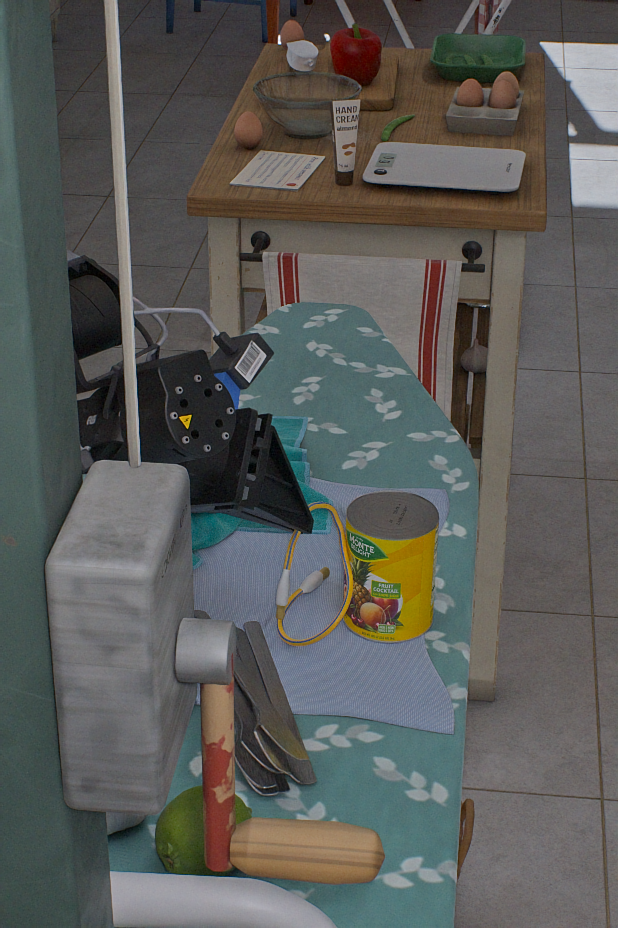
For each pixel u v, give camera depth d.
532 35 6.470
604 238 4.636
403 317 2.419
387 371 1.848
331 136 2.651
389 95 2.773
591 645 2.954
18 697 0.688
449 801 1.227
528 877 2.448
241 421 1.271
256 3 6.303
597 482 3.457
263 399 1.788
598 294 4.299
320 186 2.452
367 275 2.401
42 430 0.634
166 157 5.212
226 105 5.678
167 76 5.971
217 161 2.545
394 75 2.873
